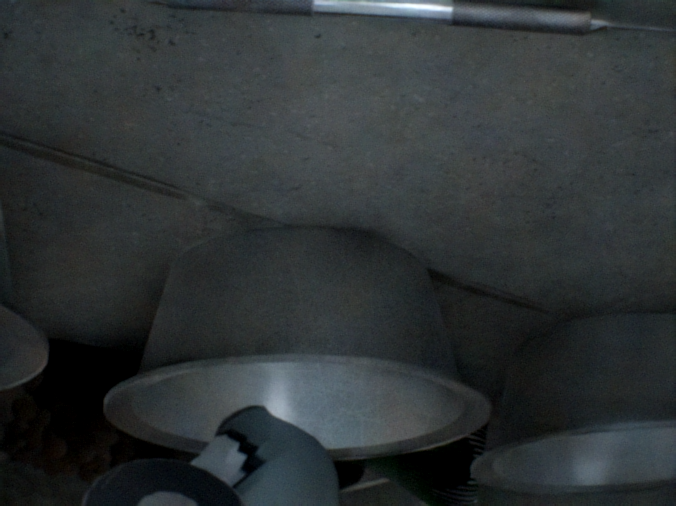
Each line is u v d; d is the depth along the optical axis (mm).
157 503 98
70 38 266
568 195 352
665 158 328
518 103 298
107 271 408
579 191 349
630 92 293
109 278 415
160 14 258
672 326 454
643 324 453
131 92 291
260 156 326
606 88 291
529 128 311
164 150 321
